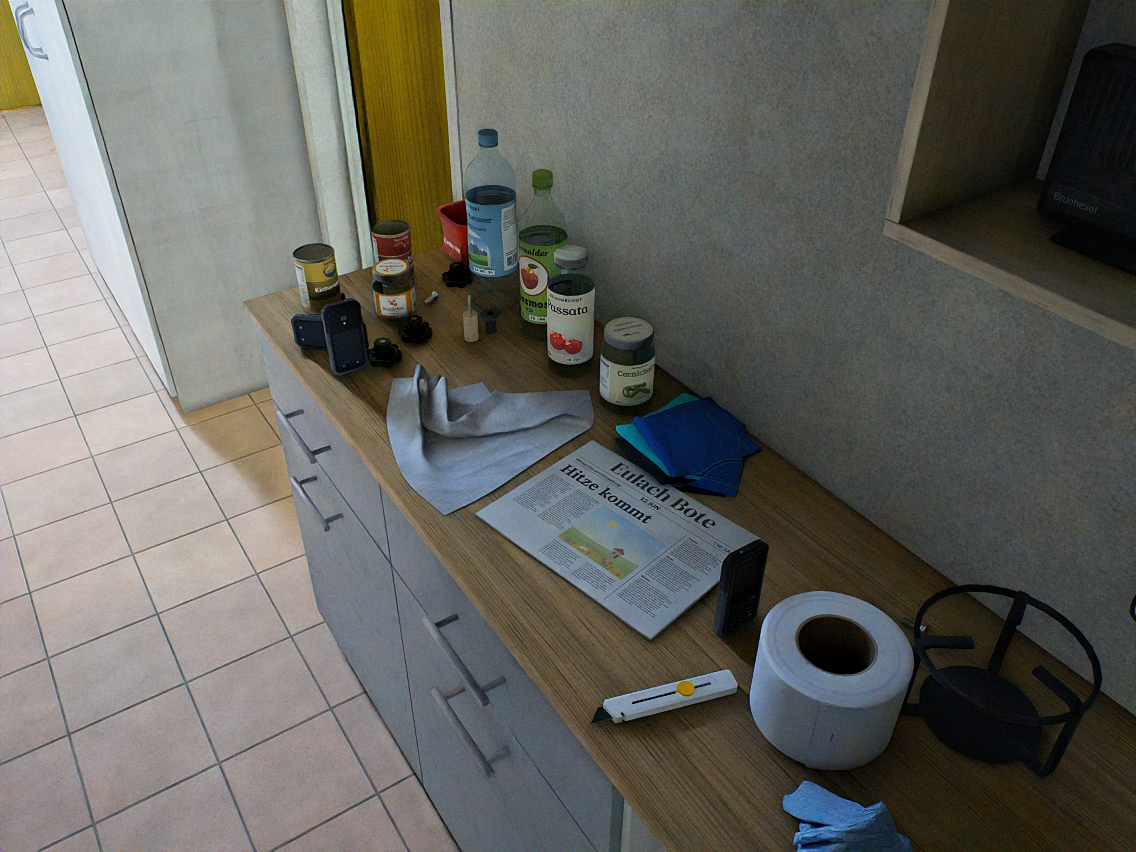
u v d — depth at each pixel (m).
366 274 1.874
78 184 3.252
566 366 1.605
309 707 2.122
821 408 1.304
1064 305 0.738
